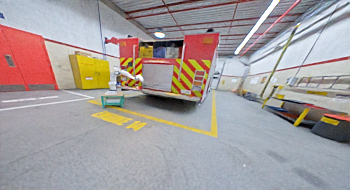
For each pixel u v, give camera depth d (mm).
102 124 1407
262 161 1006
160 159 908
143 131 1333
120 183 679
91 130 1242
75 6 3129
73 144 985
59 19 2910
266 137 1494
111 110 1951
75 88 3697
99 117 1608
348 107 1739
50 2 2691
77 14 3217
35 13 2533
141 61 2356
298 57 3202
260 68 5807
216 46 1754
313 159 1110
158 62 2128
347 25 2123
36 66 2763
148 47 2257
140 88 2332
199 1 3565
